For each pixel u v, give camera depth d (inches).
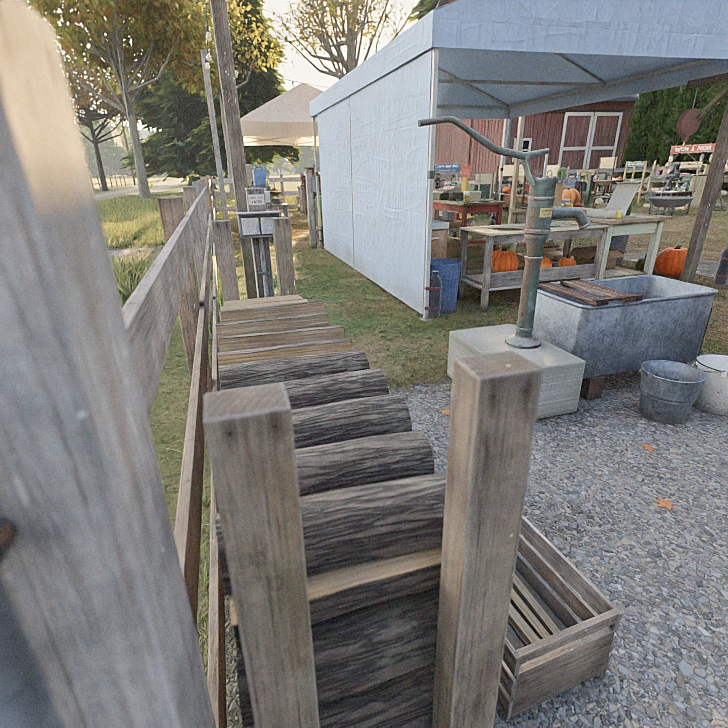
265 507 18.13
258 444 17.00
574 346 98.97
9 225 9.12
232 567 18.73
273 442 17.15
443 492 28.73
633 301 96.06
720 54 155.57
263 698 22.13
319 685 26.97
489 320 157.37
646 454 83.81
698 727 43.64
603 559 61.78
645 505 71.37
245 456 17.02
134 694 14.51
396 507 27.86
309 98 362.07
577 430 91.73
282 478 17.86
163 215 81.31
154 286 33.60
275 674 21.77
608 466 80.65
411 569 27.18
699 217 185.05
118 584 12.87
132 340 24.17
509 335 108.66
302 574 19.99
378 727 31.16
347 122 218.14
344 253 255.85
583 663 45.86
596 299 93.67
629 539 64.99
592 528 67.02
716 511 69.99
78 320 10.77
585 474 78.67
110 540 12.30
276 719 22.96
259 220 92.05
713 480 76.75
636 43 145.59
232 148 101.83
